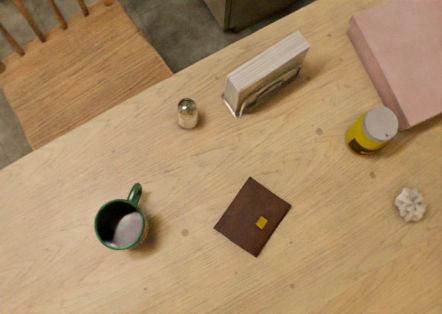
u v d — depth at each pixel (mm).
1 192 945
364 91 1004
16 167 955
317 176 970
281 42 881
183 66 1780
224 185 961
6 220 936
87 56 1304
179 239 940
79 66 1298
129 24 1324
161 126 979
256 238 925
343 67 1013
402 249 948
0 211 939
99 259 928
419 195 934
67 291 916
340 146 982
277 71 892
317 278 934
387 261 943
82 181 954
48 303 910
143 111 983
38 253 927
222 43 1801
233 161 970
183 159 968
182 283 925
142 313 913
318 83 1004
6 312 904
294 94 999
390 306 928
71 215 942
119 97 1286
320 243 946
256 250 921
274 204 937
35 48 1304
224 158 971
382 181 971
